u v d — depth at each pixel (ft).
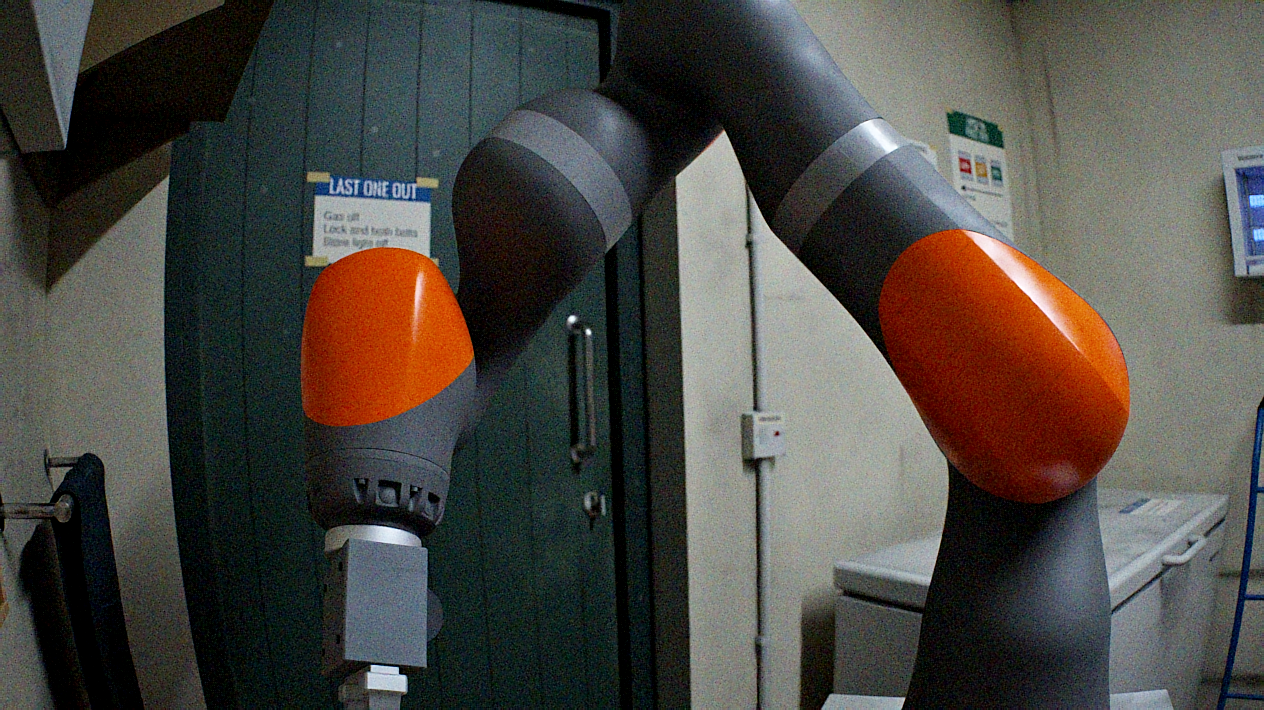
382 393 1.742
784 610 5.472
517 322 2.179
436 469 1.787
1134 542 4.798
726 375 5.215
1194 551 4.532
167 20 1.957
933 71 6.644
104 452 3.180
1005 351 1.670
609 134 2.029
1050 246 7.522
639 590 5.269
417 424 1.767
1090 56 6.885
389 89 4.527
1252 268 5.291
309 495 1.763
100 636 1.942
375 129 4.483
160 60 2.495
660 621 5.277
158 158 3.344
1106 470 7.020
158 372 3.357
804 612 5.581
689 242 5.077
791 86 2.034
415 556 1.634
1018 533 1.994
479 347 2.208
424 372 1.804
